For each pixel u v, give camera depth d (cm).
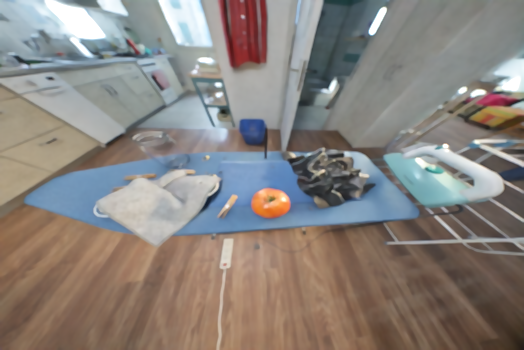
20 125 99.2
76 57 158.0
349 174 32.6
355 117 181.5
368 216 29.7
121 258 80.5
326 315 68.5
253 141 177.7
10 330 59.0
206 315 65.9
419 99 128.3
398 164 41.9
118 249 83.8
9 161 94.3
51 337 58.3
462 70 106.6
